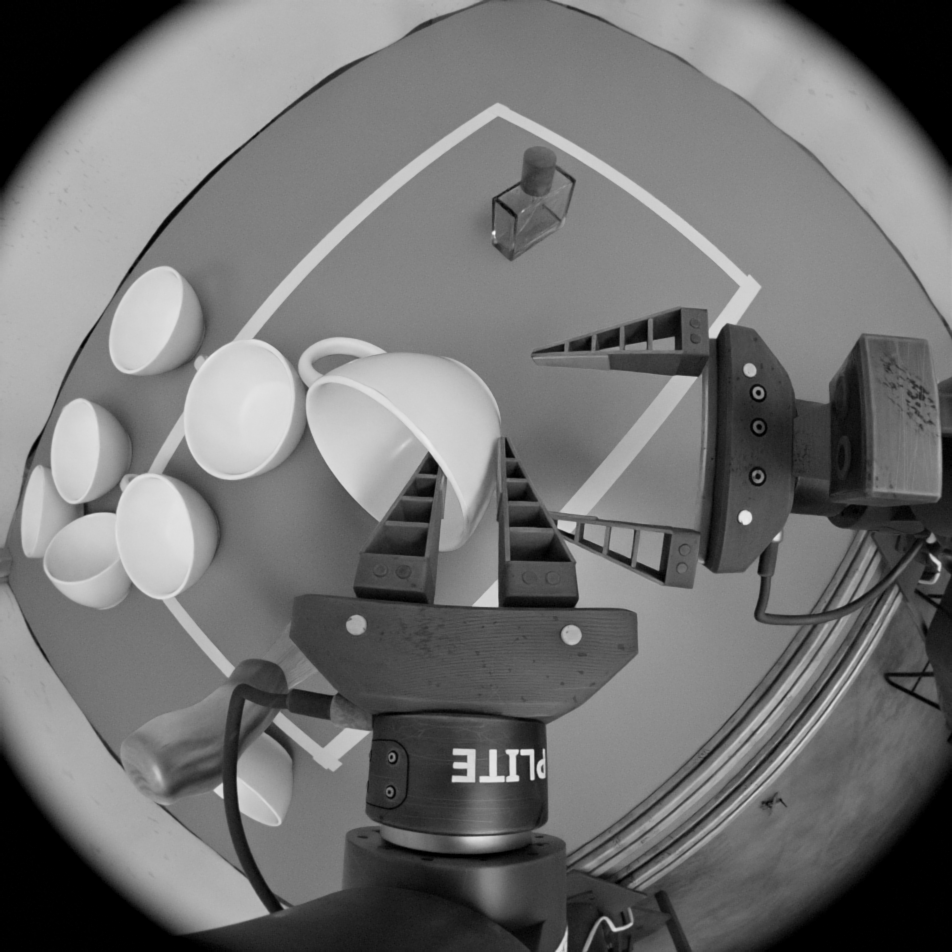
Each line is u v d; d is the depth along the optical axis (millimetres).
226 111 277
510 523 149
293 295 326
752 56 256
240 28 192
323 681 313
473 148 329
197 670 315
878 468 62
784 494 119
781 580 310
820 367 316
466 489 159
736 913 964
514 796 70
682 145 327
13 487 312
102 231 261
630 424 317
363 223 327
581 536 169
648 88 331
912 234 280
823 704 274
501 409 319
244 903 262
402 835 65
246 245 329
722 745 285
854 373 71
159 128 230
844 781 991
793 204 323
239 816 76
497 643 95
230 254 329
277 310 325
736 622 310
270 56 252
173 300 307
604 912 257
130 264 330
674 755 306
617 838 281
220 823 307
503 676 89
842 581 296
